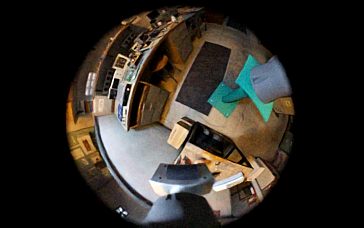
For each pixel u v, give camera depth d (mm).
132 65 361
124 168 267
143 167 376
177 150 771
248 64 134
